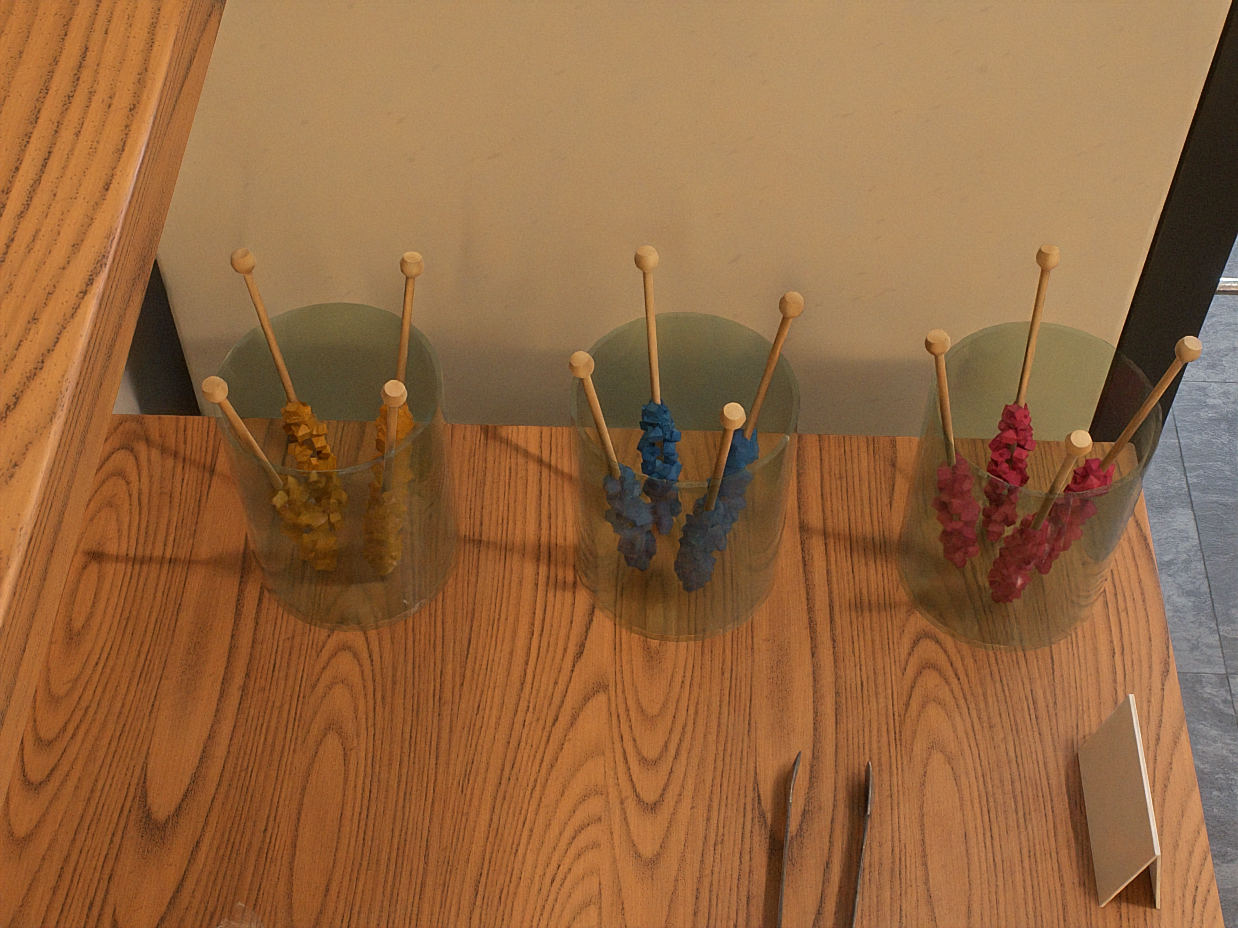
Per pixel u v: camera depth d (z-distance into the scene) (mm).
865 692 816
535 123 867
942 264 933
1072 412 1024
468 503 883
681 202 905
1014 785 786
